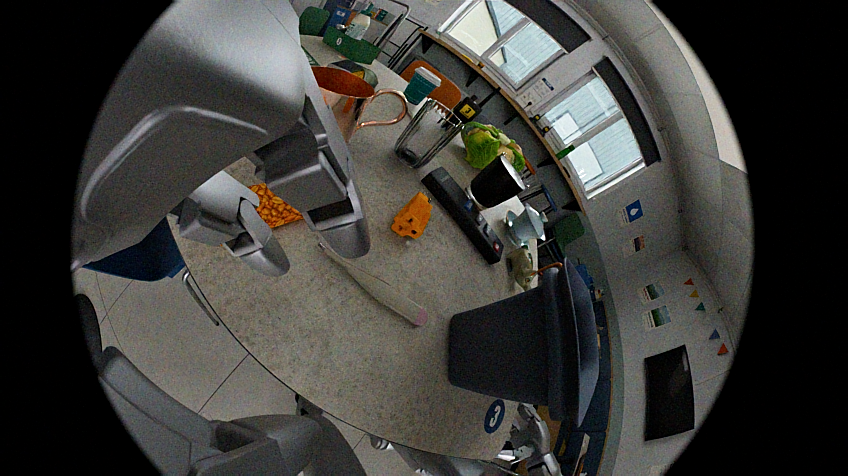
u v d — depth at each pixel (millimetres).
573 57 781
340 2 1124
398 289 181
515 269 315
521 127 1648
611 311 1560
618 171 1270
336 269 153
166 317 271
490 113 1731
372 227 193
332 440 182
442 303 206
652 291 1073
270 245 83
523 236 374
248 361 460
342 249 89
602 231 1690
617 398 713
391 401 127
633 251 1458
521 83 1371
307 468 106
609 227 1597
